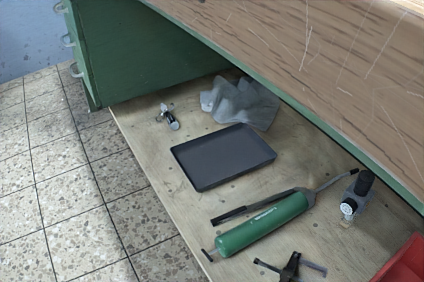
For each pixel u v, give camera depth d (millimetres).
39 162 1344
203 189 901
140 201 1166
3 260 966
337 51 69
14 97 1795
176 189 927
